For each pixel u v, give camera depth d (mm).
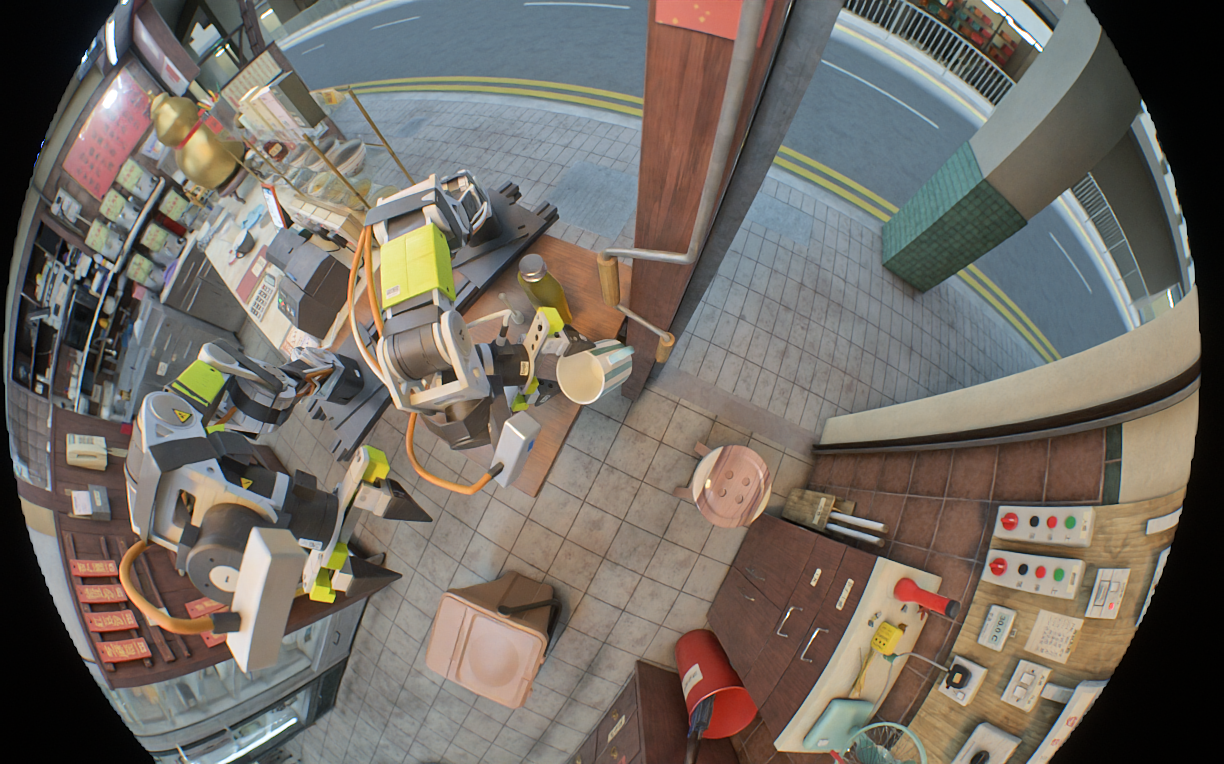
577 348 391
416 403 274
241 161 778
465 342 276
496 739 966
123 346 793
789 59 194
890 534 688
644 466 1381
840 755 255
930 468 649
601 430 1436
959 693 183
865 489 903
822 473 1220
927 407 754
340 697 981
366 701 994
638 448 1405
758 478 1068
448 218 304
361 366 555
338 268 602
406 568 1266
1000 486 388
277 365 1628
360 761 799
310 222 622
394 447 1447
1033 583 177
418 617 1189
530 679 760
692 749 433
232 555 92
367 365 555
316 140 574
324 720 891
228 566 89
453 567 1271
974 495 457
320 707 809
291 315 552
